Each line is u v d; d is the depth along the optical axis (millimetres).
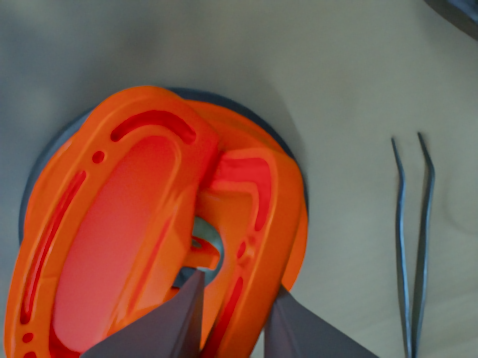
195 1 226
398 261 284
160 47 229
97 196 205
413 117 265
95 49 224
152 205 211
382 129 264
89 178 191
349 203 274
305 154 260
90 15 219
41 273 198
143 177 207
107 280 218
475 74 264
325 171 265
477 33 228
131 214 211
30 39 217
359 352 136
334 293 291
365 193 274
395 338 310
